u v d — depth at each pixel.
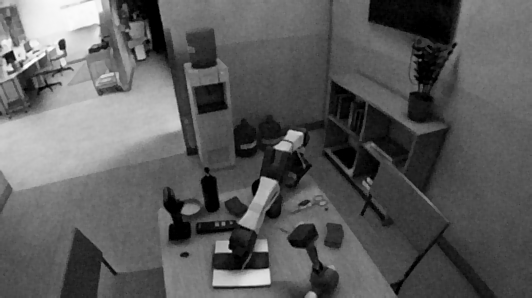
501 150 1.077
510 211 1.058
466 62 1.176
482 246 1.258
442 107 1.432
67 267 0.943
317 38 2.443
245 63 2.468
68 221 2.311
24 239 2.170
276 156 1.006
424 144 1.448
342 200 2.147
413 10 1.363
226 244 1.052
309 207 1.170
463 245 1.408
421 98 1.413
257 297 0.874
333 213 1.123
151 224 2.196
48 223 2.312
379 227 1.870
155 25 11.985
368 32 1.923
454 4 1.083
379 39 1.829
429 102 1.372
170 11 2.076
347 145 2.578
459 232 1.437
